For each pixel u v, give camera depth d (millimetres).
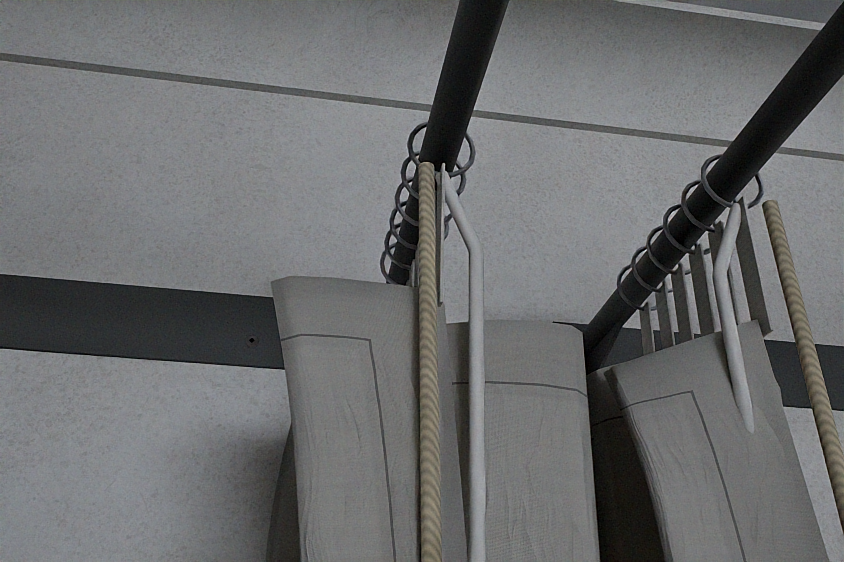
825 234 912
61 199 777
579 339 472
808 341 462
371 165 856
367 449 381
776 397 466
